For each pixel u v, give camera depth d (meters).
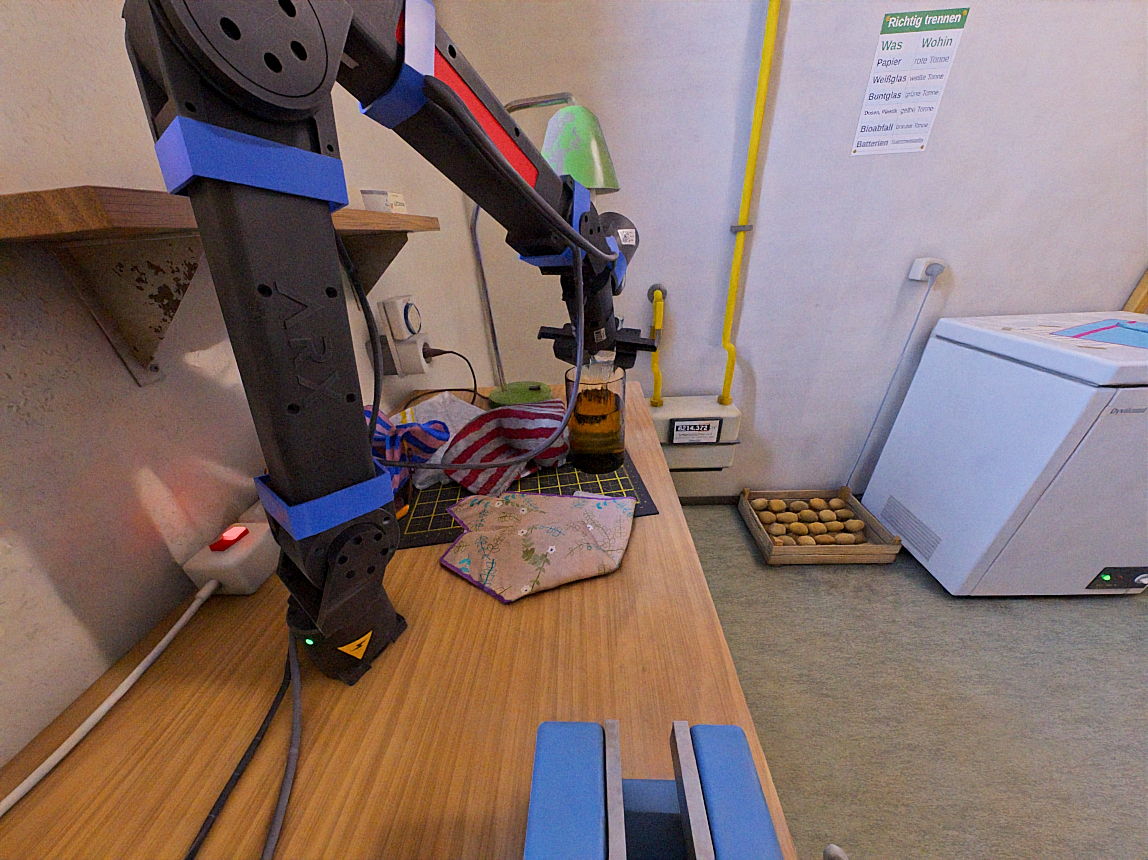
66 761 0.232
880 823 0.779
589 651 0.278
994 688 0.986
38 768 0.224
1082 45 0.917
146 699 0.264
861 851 0.745
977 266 1.179
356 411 0.224
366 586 0.245
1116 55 0.922
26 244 0.249
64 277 0.268
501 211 0.306
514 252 1.223
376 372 0.305
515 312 1.320
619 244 0.408
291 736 0.234
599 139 0.485
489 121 0.247
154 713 0.255
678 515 0.403
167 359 0.334
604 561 0.333
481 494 0.445
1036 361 0.947
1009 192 1.078
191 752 0.233
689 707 0.241
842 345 1.325
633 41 0.958
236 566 0.324
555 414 0.496
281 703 0.257
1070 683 0.983
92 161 0.284
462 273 1.125
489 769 0.219
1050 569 1.117
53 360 0.261
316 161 0.176
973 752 0.871
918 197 1.096
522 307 1.310
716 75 0.984
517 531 0.367
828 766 0.868
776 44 0.948
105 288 0.281
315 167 0.176
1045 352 0.927
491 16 0.946
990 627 1.132
